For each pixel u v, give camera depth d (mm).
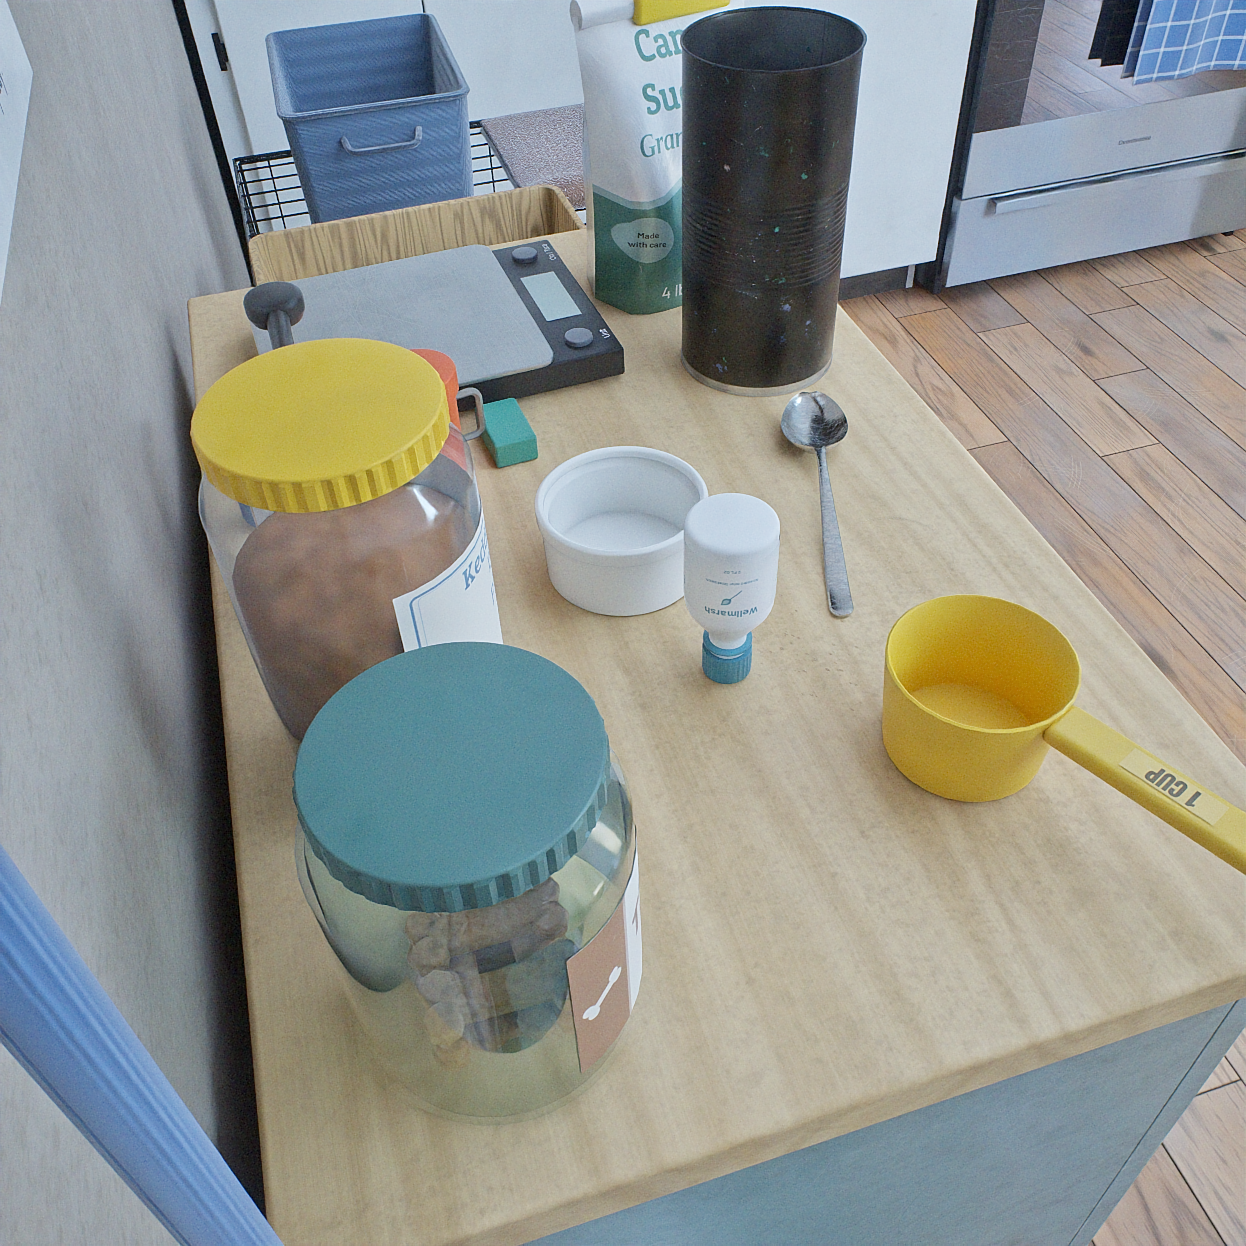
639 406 746
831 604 609
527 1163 416
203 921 509
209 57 1962
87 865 366
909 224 2380
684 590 541
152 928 424
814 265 694
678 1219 478
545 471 701
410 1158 419
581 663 588
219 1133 448
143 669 512
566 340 753
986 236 2426
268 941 483
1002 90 2208
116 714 447
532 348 743
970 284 2605
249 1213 189
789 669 581
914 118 2225
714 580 515
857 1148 485
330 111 1361
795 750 544
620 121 745
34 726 348
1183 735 543
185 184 1325
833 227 687
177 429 793
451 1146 422
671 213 777
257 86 1995
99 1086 145
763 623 604
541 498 609
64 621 407
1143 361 2365
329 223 1200
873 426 722
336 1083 439
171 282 963
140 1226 334
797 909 485
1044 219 2441
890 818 516
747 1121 424
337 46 1588
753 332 717
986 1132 523
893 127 2224
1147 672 571
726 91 623
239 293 867
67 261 562
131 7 1195
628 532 650
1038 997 454
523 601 622
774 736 551
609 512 662
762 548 506
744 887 493
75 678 403
